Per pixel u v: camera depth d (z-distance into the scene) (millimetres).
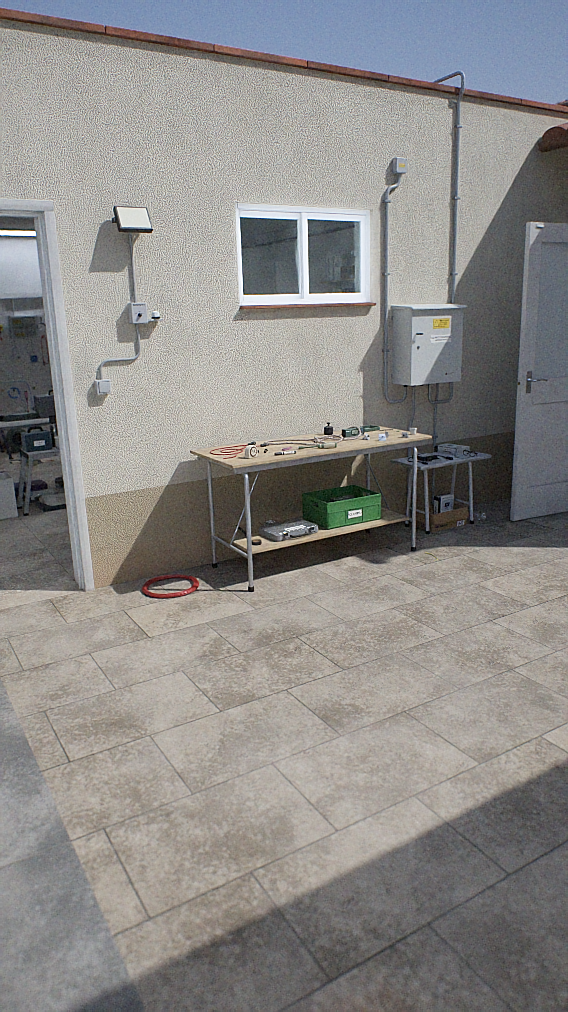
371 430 4624
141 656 3265
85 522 3978
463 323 5129
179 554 4341
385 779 2351
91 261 3708
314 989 1623
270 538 4170
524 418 4932
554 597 3772
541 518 5181
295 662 3163
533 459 5071
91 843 2104
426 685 2932
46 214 3537
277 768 2427
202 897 1894
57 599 3967
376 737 2585
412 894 1881
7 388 8500
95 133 3584
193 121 3825
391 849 2043
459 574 4144
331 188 4343
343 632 3444
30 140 3439
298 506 4722
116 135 3638
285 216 4311
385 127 4448
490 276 5168
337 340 4602
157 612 3748
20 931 1804
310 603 3801
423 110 4566
